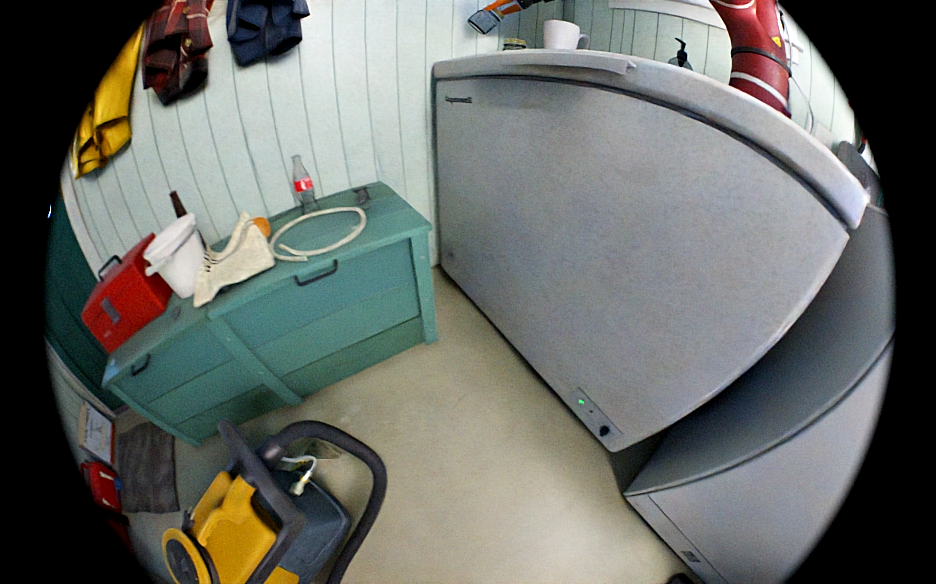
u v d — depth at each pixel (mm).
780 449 120
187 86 187
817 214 79
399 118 666
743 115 120
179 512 234
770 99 110
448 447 626
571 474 564
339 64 448
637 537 393
